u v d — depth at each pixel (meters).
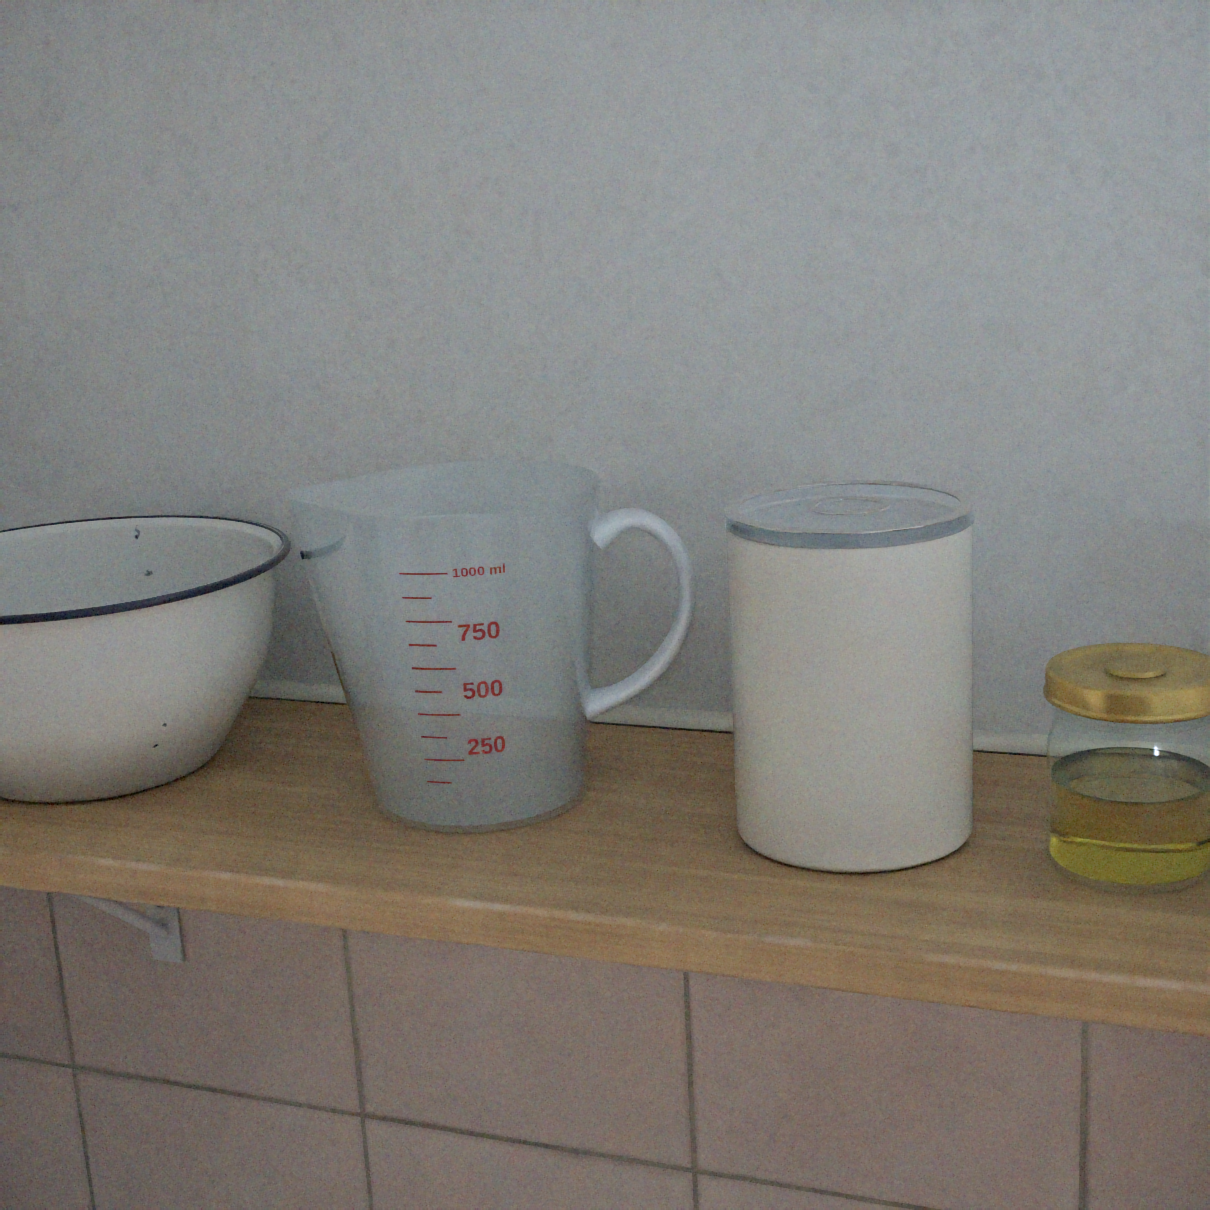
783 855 0.732
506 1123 1.014
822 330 0.838
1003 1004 0.645
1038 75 0.775
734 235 0.841
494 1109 1.015
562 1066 0.990
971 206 0.799
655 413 0.879
